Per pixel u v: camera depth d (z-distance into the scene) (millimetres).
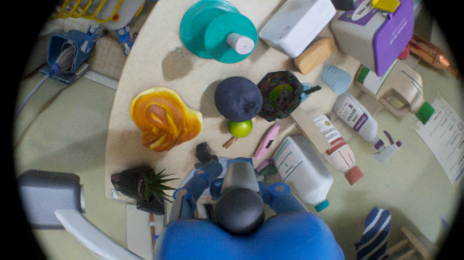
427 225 153
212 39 105
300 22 143
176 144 294
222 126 348
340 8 145
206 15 155
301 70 254
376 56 161
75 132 427
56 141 319
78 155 397
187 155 383
